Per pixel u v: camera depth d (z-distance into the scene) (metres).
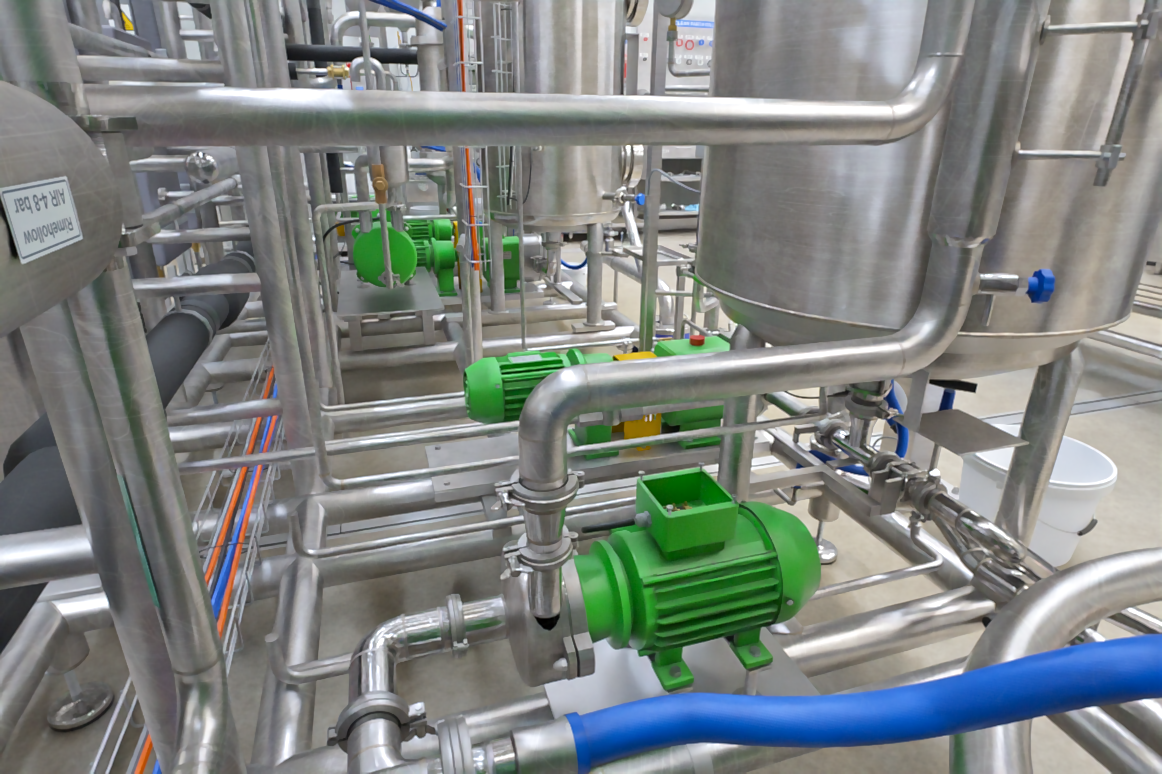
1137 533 1.779
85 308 0.324
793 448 1.353
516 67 1.625
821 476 1.270
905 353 0.771
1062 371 1.003
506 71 2.198
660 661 0.870
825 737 0.408
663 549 0.833
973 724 0.371
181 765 0.383
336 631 1.415
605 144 0.566
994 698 0.363
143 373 0.348
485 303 2.954
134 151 1.138
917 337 0.778
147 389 0.351
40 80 0.288
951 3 0.610
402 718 0.693
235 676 1.298
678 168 6.727
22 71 0.285
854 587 1.150
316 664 0.972
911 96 0.636
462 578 1.583
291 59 2.418
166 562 0.381
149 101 0.449
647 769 0.723
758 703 0.428
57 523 0.652
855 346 0.760
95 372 0.336
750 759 0.751
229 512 1.181
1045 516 1.571
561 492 0.694
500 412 1.421
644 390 0.686
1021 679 0.357
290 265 0.712
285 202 0.691
